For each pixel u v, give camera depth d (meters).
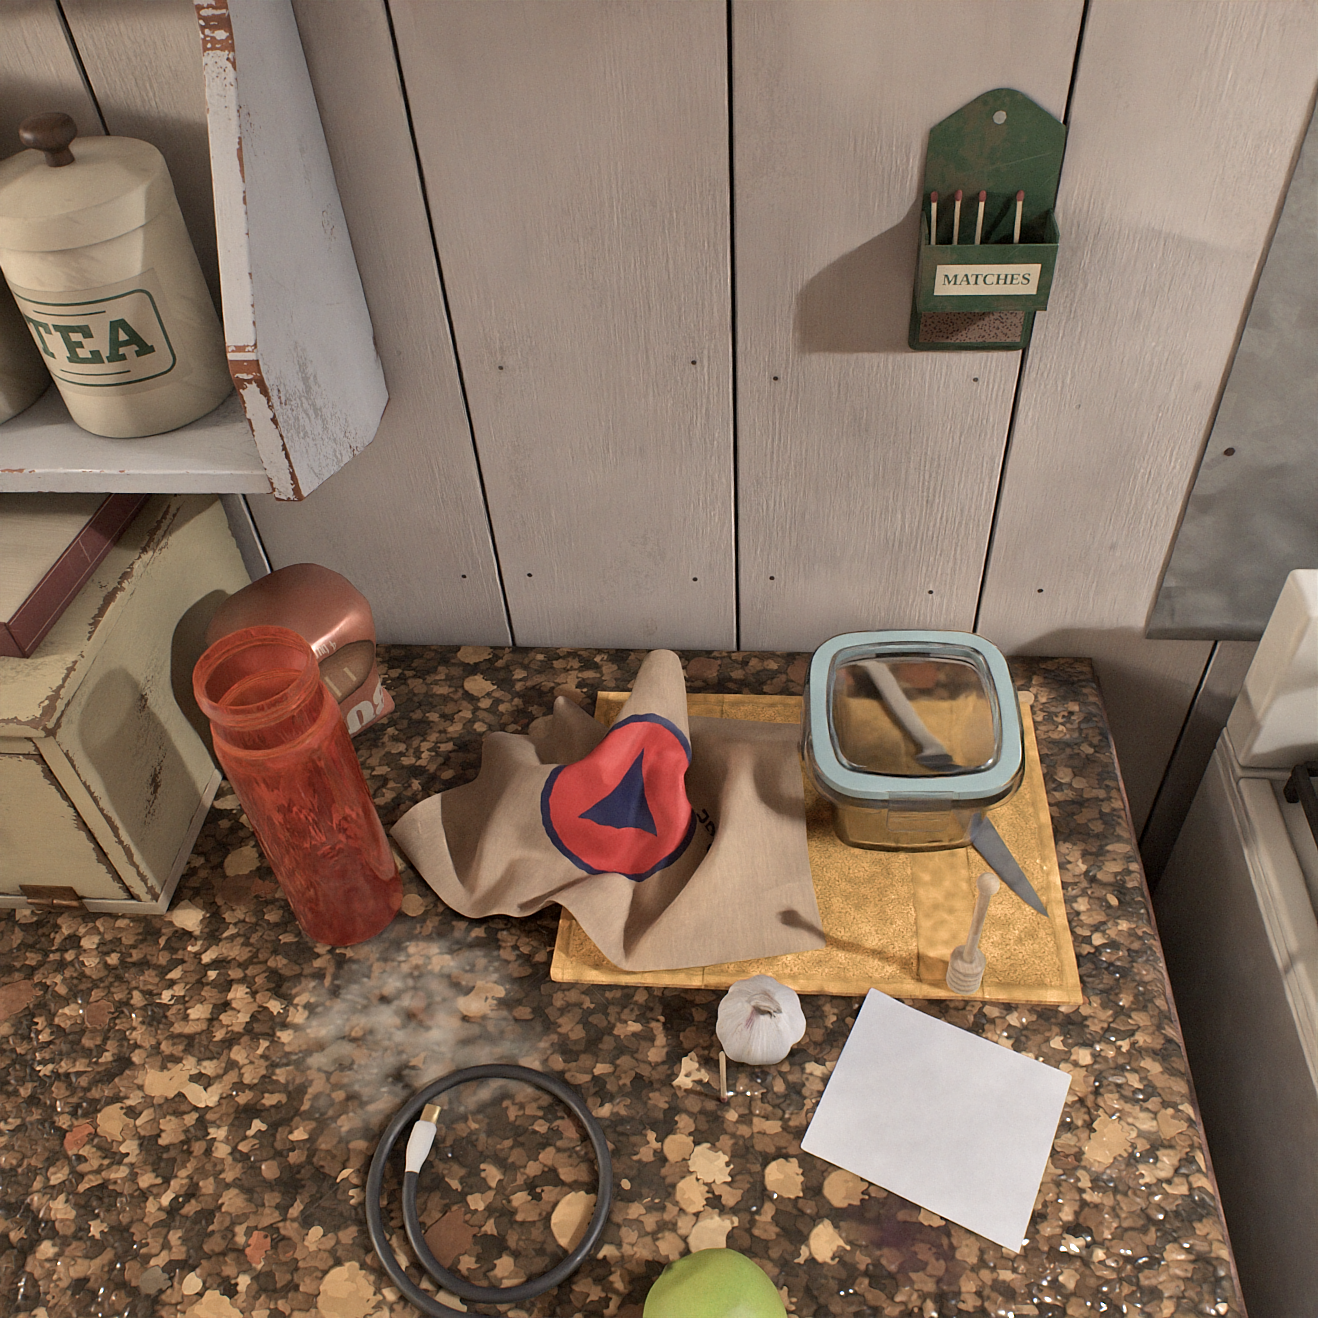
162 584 0.792
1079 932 0.757
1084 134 0.652
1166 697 0.952
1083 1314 0.607
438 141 0.683
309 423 0.670
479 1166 0.676
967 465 0.810
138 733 0.766
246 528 0.903
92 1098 0.716
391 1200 0.665
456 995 0.750
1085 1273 0.620
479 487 0.859
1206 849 0.900
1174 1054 0.699
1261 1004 0.793
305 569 0.807
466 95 0.663
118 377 0.657
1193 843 0.928
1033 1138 0.669
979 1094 0.688
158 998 0.760
